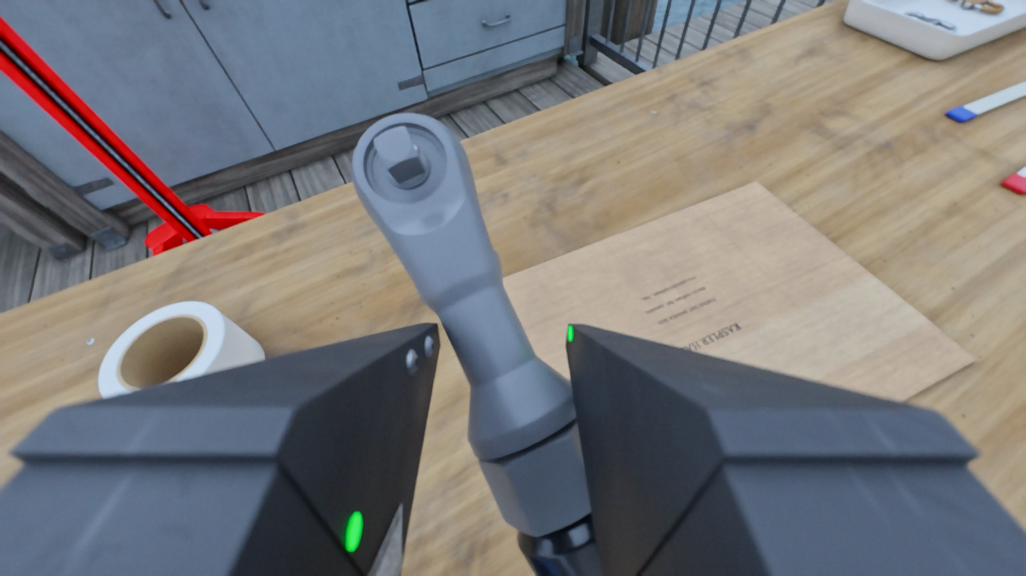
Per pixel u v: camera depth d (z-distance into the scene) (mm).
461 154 128
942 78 476
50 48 1094
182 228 1087
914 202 366
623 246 351
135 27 1144
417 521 241
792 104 463
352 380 57
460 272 120
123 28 1134
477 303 122
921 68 491
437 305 124
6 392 307
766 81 494
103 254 1481
